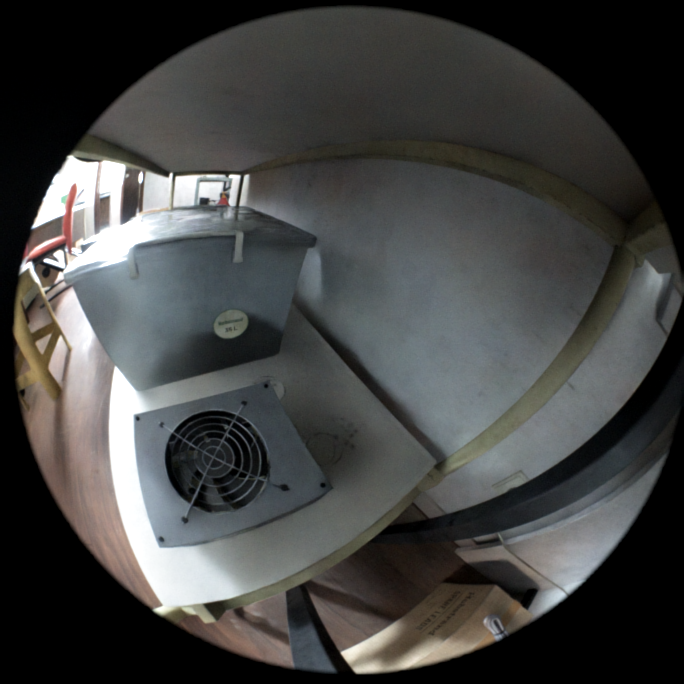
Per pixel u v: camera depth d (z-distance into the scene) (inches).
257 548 5.25
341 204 17.47
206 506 4.52
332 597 7.58
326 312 23.08
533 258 7.49
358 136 9.68
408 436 12.89
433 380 14.37
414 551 12.60
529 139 2.78
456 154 6.68
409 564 11.28
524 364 9.06
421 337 14.51
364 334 19.10
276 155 18.96
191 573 2.60
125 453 5.36
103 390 13.31
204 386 11.30
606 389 4.73
